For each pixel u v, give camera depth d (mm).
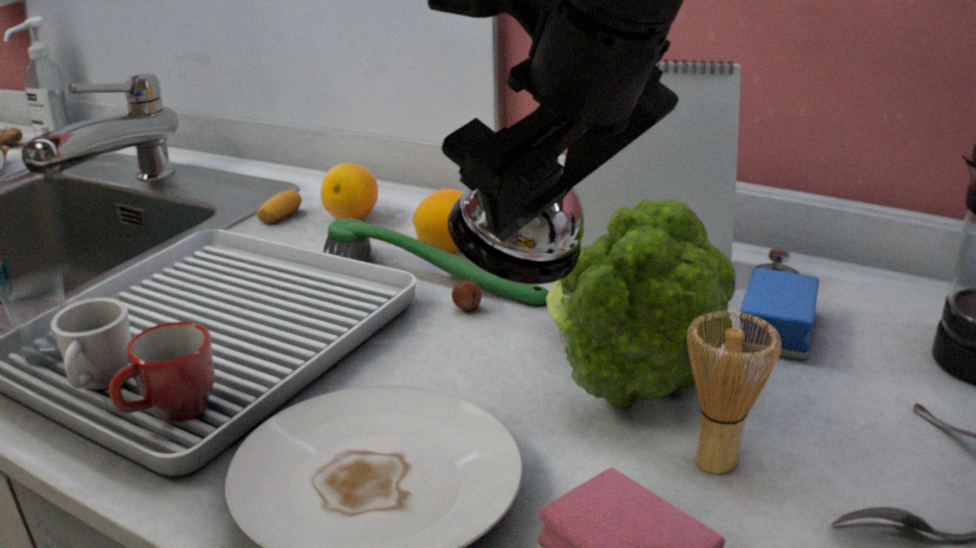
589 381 598
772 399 627
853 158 800
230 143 1199
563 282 623
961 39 702
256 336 721
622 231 599
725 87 742
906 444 562
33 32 1255
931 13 708
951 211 766
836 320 729
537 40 425
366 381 677
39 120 1294
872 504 510
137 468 579
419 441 595
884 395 620
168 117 1122
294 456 579
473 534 489
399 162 1062
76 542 621
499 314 768
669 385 595
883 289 777
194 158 1223
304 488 551
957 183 753
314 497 543
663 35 387
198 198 1065
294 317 751
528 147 425
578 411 629
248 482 542
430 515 524
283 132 1140
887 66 749
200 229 972
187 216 1074
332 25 1035
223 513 537
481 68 956
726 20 813
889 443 566
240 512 511
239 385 656
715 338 555
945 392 615
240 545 509
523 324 750
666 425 607
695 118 753
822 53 777
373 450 587
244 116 1168
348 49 1037
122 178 1154
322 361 676
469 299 762
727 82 740
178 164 1186
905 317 726
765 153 846
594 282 583
